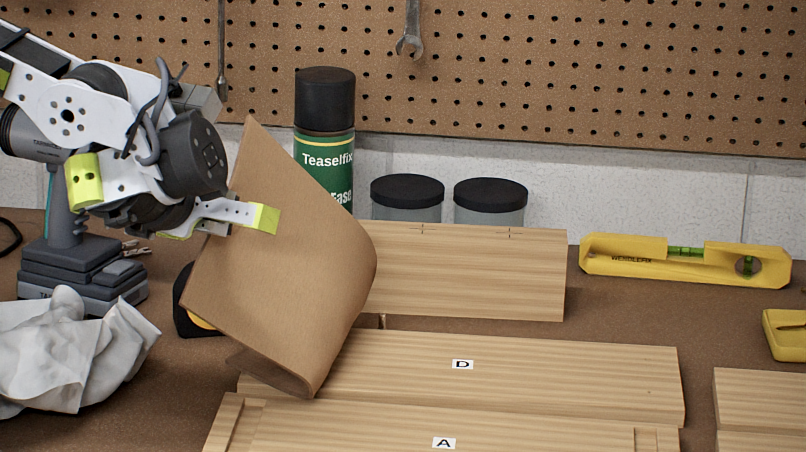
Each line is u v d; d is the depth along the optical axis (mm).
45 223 2096
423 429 1824
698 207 2274
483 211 2145
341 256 1937
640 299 2161
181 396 1911
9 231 2280
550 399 1889
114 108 1597
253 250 1841
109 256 2089
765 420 1863
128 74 1657
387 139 2280
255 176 1858
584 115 2221
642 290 2183
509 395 1893
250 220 1693
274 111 2280
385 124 2247
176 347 2011
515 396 1892
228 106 2257
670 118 2213
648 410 1879
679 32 2176
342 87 2105
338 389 1894
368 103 2240
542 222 2298
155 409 1884
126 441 1824
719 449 1807
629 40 2185
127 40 2240
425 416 1848
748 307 2150
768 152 2216
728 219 2275
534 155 2270
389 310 2103
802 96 2189
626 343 2055
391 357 1962
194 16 2222
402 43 2173
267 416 1837
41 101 1612
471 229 2092
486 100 2225
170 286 2152
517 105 2224
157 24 2230
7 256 2213
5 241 2253
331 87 2100
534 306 2095
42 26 2244
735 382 1935
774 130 2206
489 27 2195
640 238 2203
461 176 2287
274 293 1845
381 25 2206
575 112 2221
